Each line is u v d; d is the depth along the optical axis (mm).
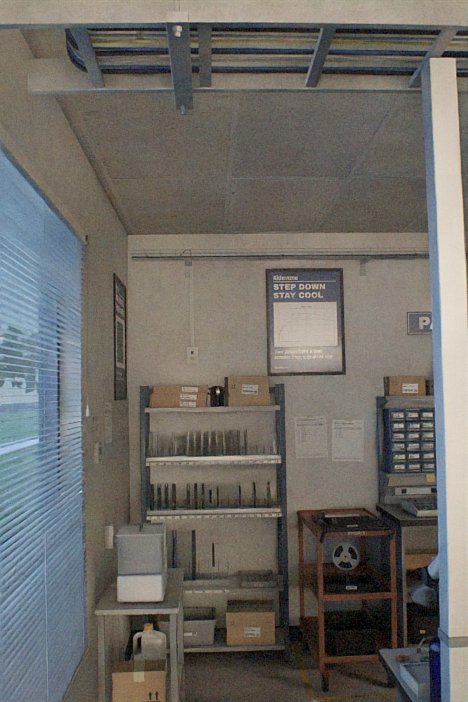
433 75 1364
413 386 4530
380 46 2178
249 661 4269
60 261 2583
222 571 4628
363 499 4693
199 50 1340
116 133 2887
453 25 1246
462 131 2920
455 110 1362
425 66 1388
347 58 1523
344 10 1239
